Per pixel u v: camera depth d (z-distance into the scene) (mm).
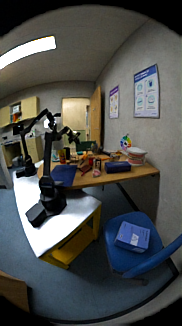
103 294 276
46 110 593
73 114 3905
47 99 2274
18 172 734
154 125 720
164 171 671
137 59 549
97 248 741
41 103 2274
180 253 285
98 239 763
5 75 691
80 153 1069
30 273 345
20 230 769
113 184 1789
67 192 614
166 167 644
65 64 1257
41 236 310
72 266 545
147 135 851
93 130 2628
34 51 500
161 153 692
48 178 447
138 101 852
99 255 667
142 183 1016
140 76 656
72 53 900
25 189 600
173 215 521
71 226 386
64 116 3844
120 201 1372
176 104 399
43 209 403
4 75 666
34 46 383
